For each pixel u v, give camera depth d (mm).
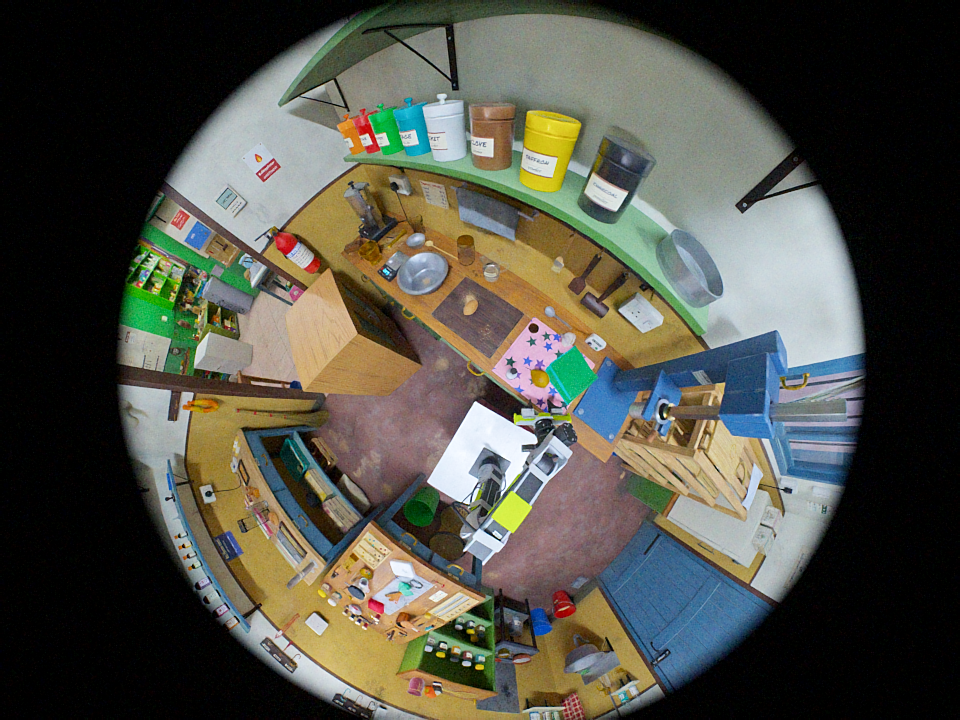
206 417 378
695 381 320
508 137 196
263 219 356
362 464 1381
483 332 706
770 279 112
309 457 1097
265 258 472
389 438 1439
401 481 1364
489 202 444
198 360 787
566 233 445
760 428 115
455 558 896
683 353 441
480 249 783
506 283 774
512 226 488
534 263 650
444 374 1551
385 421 1467
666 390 388
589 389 673
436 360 1574
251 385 728
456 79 145
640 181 144
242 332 1663
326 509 871
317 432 1421
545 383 635
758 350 147
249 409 707
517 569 1183
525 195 250
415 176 533
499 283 774
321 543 588
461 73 131
